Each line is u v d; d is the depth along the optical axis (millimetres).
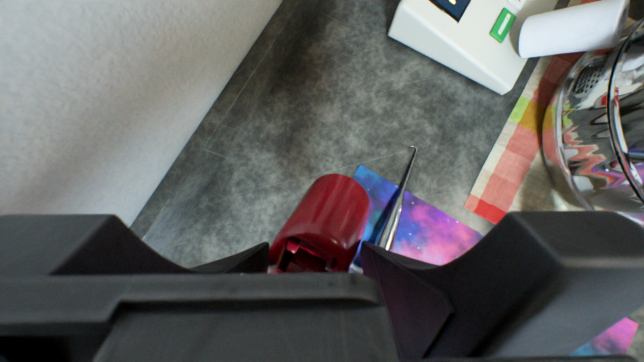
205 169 288
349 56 338
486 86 322
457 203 310
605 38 240
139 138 207
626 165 226
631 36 241
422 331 71
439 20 290
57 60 132
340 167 318
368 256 129
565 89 293
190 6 185
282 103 330
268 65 292
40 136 144
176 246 308
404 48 338
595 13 239
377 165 318
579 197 277
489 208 308
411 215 308
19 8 111
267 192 315
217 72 250
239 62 274
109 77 160
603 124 242
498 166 315
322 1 331
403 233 305
